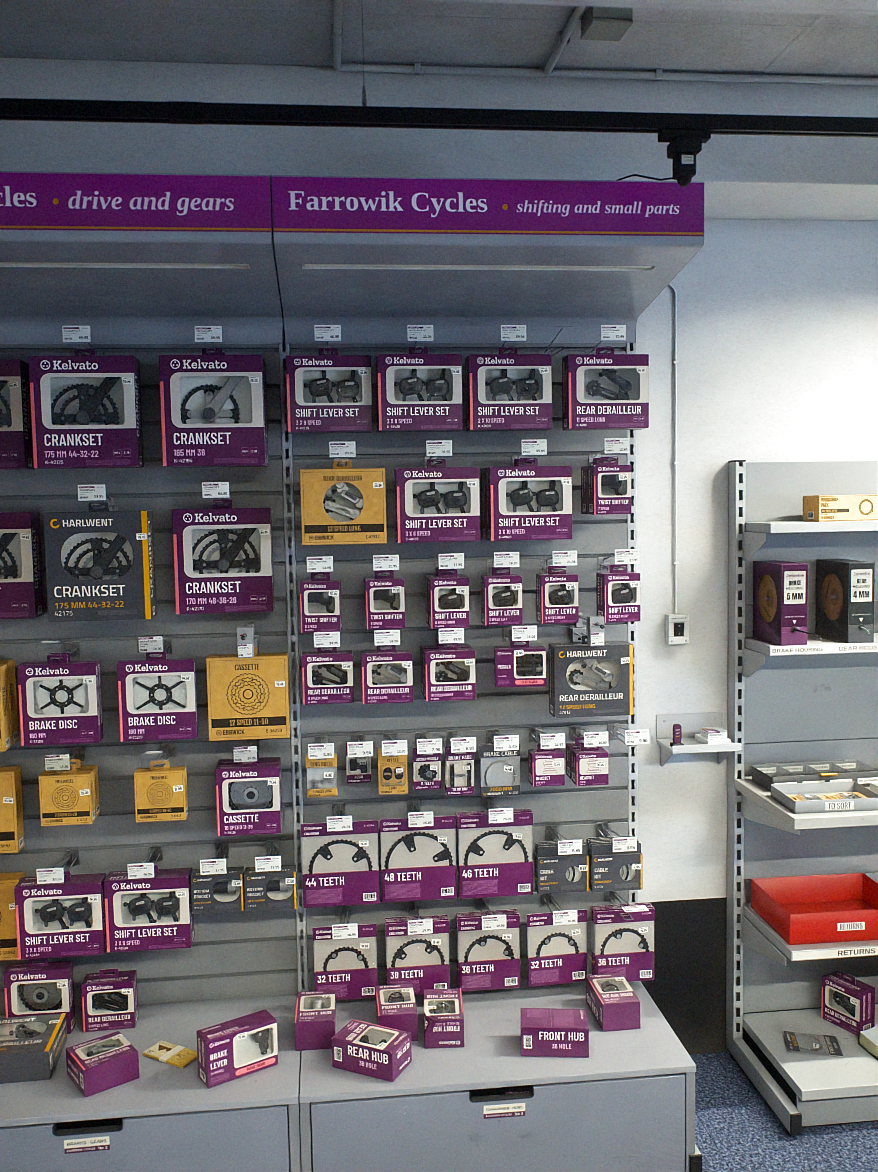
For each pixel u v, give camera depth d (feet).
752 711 10.460
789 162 9.012
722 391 10.281
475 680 9.357
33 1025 9.208
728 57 8.517
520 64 8.579
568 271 8.559
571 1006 9.702
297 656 9.799
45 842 9.678
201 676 9.716
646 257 8.308
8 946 9.356
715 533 10.386
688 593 10.404
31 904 9.156
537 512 9.289
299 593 9.755
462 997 9.918
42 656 9.544
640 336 10.150
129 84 8.376
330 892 9.529
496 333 9.760
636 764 10.244
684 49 8.350
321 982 9.603
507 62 8.535
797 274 10.272
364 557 9.795
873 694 10.587
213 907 9.361
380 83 8.588
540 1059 8.791
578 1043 8.792
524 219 7.924
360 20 7.746
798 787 9.767
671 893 10.631
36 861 9.683
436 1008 9.314
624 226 8.011
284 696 9.240
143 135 8.418
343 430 9.105
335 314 9.442
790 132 7.541
